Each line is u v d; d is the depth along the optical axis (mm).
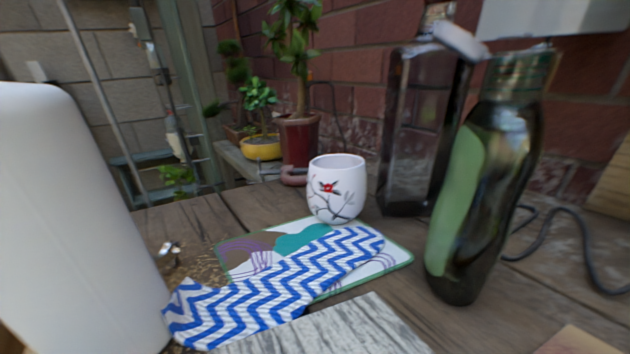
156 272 209
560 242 305
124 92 1500
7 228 124
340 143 862
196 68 1020
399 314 235
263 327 223
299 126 622
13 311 147
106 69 1423
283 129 635
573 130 379
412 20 529
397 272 279
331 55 768
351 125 789
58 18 1264
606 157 360
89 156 146
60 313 154
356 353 184
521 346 203
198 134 1173
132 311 182
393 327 200
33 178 123
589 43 341
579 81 359
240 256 312
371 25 616
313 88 895
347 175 305
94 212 149
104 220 155
